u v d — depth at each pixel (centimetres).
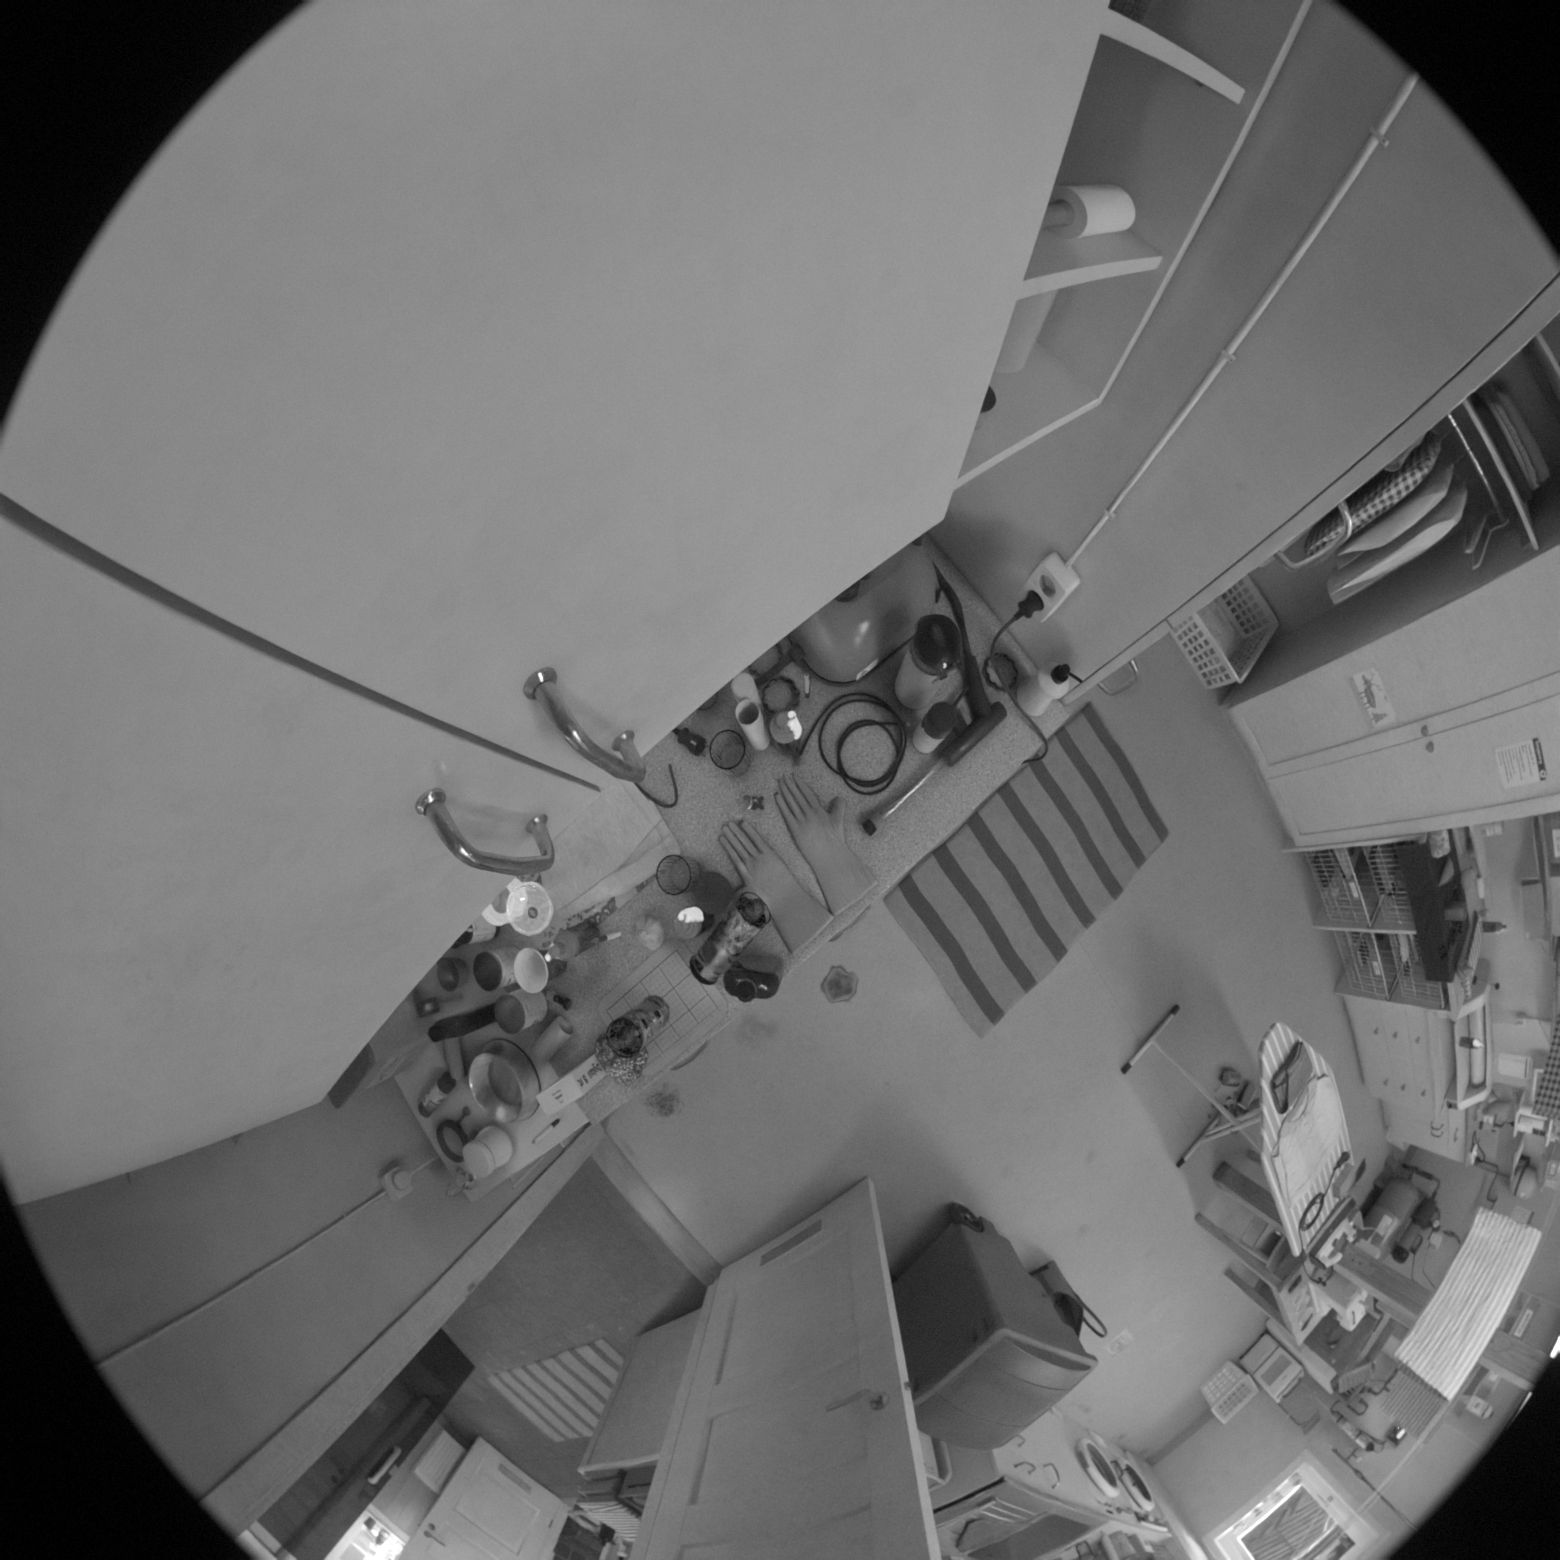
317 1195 54.4
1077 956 182.8
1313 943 181.3
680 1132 175.1
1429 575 75.7
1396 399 15.3
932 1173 173.2
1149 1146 172.3
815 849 96.2
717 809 98.6
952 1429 85.9
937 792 99.0
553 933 95.6
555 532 17.7
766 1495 53.5
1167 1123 173.3
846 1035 180.0
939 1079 177.8
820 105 7.4
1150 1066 176.9
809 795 97.9
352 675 14.1
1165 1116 173.8
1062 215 22.1
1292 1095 87.5
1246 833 188.0
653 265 10.6
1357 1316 61.3
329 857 19.0
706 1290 165.7
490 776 27.3
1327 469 27.0
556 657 24.1
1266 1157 89.7
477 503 13.7
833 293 15.7
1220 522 44.1
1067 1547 61.3
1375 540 79.1
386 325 6.5
